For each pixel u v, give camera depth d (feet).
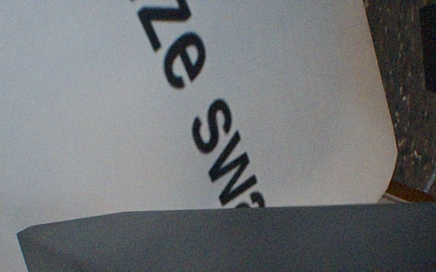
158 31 0.388
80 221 0.265
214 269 0.168
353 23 0.483
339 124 0.498
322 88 0.476
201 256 0.179
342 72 0.486
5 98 0.351
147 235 0.214
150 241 0.208
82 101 0.374
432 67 0.400
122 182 0.402
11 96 0.353
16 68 0.350
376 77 0.522
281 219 0.180
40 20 0.350
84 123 0.378
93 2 0.363
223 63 0.419
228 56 0.420
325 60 0.472
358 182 0.532
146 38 0.385
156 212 0.233
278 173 0.472
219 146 0.435
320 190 0.505
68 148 0.377
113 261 0.205
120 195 0.404
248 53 0.428
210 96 0.420
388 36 1.096
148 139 0.404
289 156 0.474
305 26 0.452
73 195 0.387
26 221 0.376
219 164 0.439
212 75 0.417
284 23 0.440
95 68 0.373
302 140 0.478
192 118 0.417
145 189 0.412
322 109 0.482
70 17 0.358
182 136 0.416
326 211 0.172
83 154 0.383
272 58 0.441
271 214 0.186
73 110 0.373
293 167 0.480
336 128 0.497
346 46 0.483
